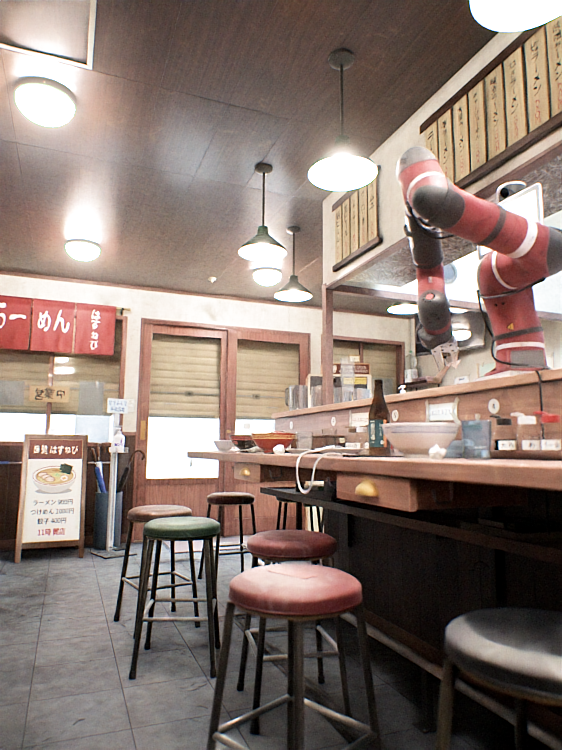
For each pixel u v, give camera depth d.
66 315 4.766
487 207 1.327
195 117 2.491
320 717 1.713
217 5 1.859
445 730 0.898
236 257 4.320
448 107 2.181
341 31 1.971
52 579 3.464
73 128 2.585
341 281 3.074
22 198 3.319
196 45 2.045
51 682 1.952
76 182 3.113
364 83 2.251
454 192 1.294
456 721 1.694
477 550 1.924
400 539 2.365
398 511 2.133
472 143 2.044
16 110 2.449
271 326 5.560
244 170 2.964
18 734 1.598
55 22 1.939
